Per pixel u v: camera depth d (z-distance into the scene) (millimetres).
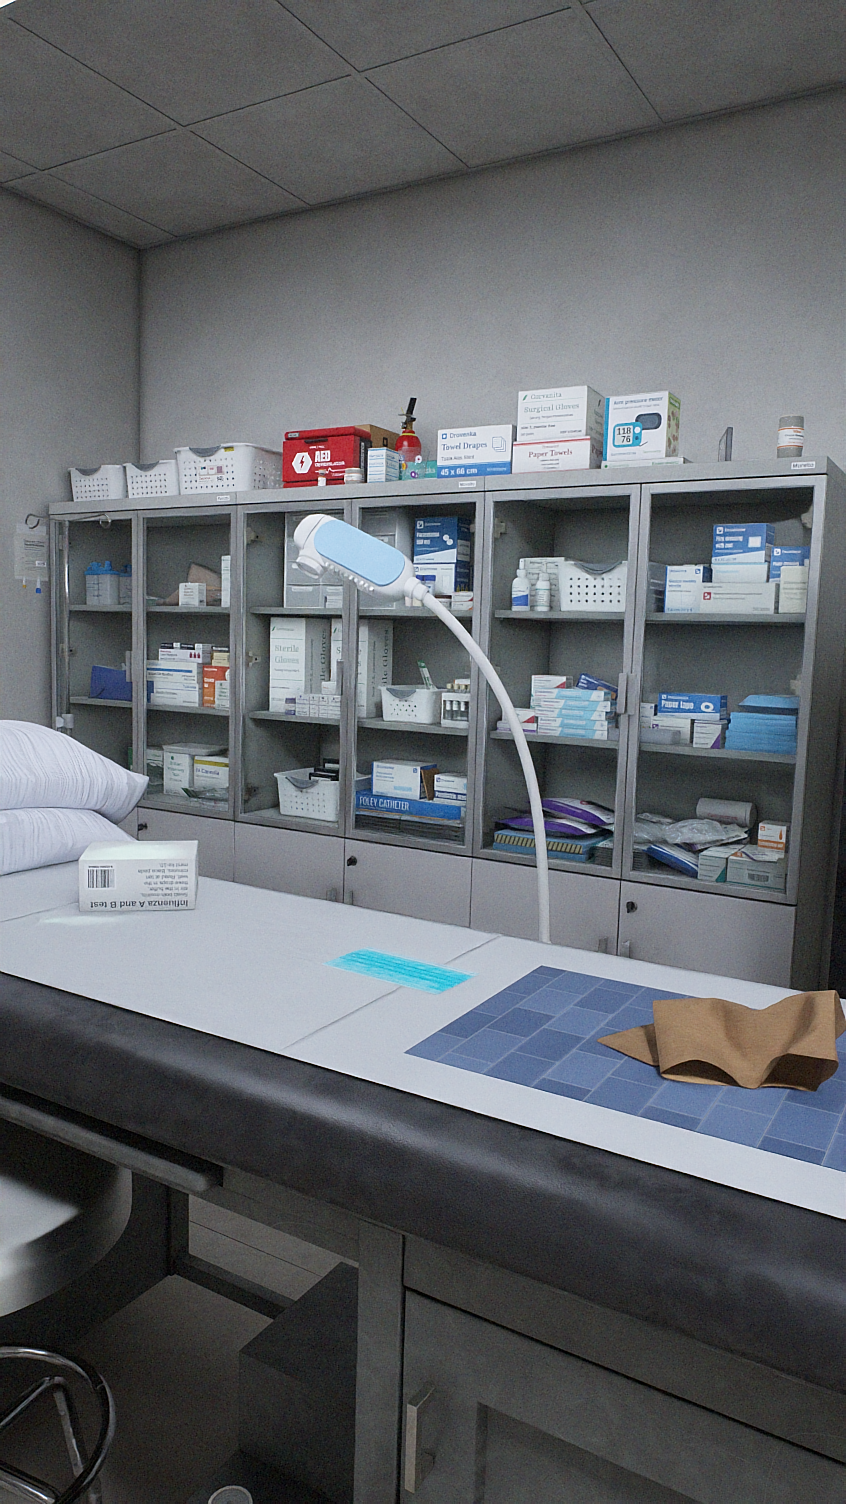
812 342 2627
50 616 3570
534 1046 1035
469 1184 809
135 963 1258
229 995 1157
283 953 1315
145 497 3259
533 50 2429
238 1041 1028
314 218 3374
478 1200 801
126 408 3786
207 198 3320
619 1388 781
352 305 3327
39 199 3361
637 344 2859
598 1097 923
